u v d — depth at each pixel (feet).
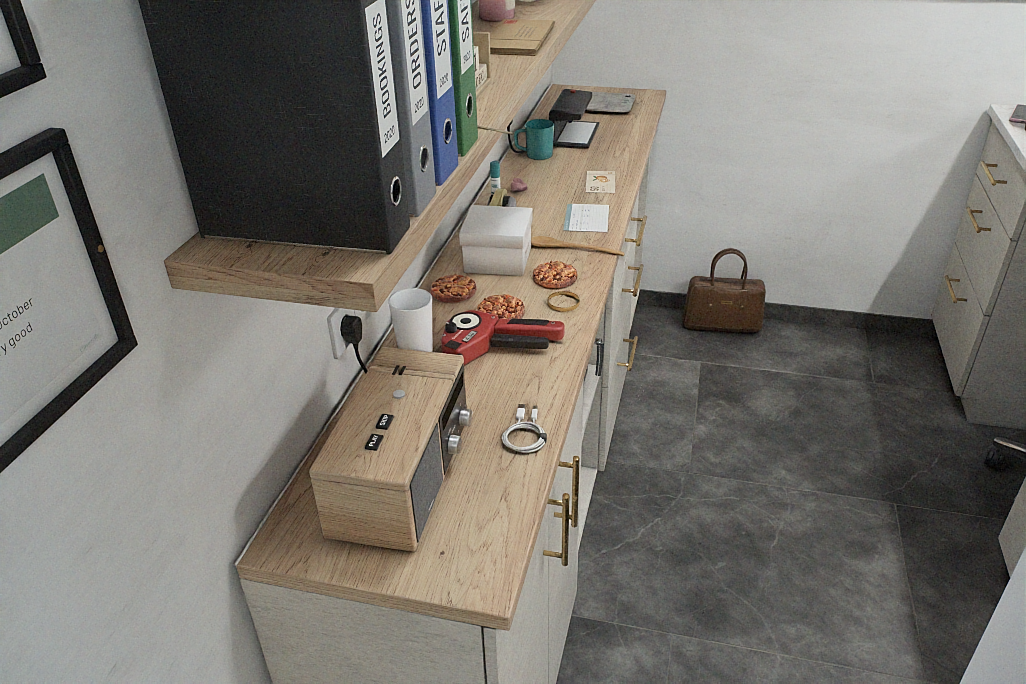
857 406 9.298
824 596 7.199
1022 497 6.848
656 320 10.827
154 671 3.401
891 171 9.407
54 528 2.752
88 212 2.653
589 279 5.915
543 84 9.342
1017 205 7.757
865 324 10.511
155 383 3.183
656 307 11.086
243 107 2.909
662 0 8.979
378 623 3.837
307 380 4.449
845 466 8.515
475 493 4.195
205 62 2.843
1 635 2.584
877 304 10.355
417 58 3.160
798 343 10.328
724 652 6.769
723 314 10.345
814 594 7.219
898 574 7.374
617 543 7.743
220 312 3.559
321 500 3.789
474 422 4.650
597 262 6.114
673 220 10.384
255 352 3.884
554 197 7.053
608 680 6.586
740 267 10.523
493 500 4.152
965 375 8.721
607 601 7.209
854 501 8.111
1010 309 8.196
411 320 4.899
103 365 2.805
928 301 10.171
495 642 3.709
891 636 6.856
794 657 6.721
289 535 3.992
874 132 9.215
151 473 3.225
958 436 8.850
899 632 6.886
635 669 6.661
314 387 4.542
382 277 3.036
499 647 3.796
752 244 10.309
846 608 7.092
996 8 8.272
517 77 4.878
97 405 2.883
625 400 9.480
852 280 10.257
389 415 3.976
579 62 9.567
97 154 2.740
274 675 4.333
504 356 5.165
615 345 7.659
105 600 3.048
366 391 4.155
